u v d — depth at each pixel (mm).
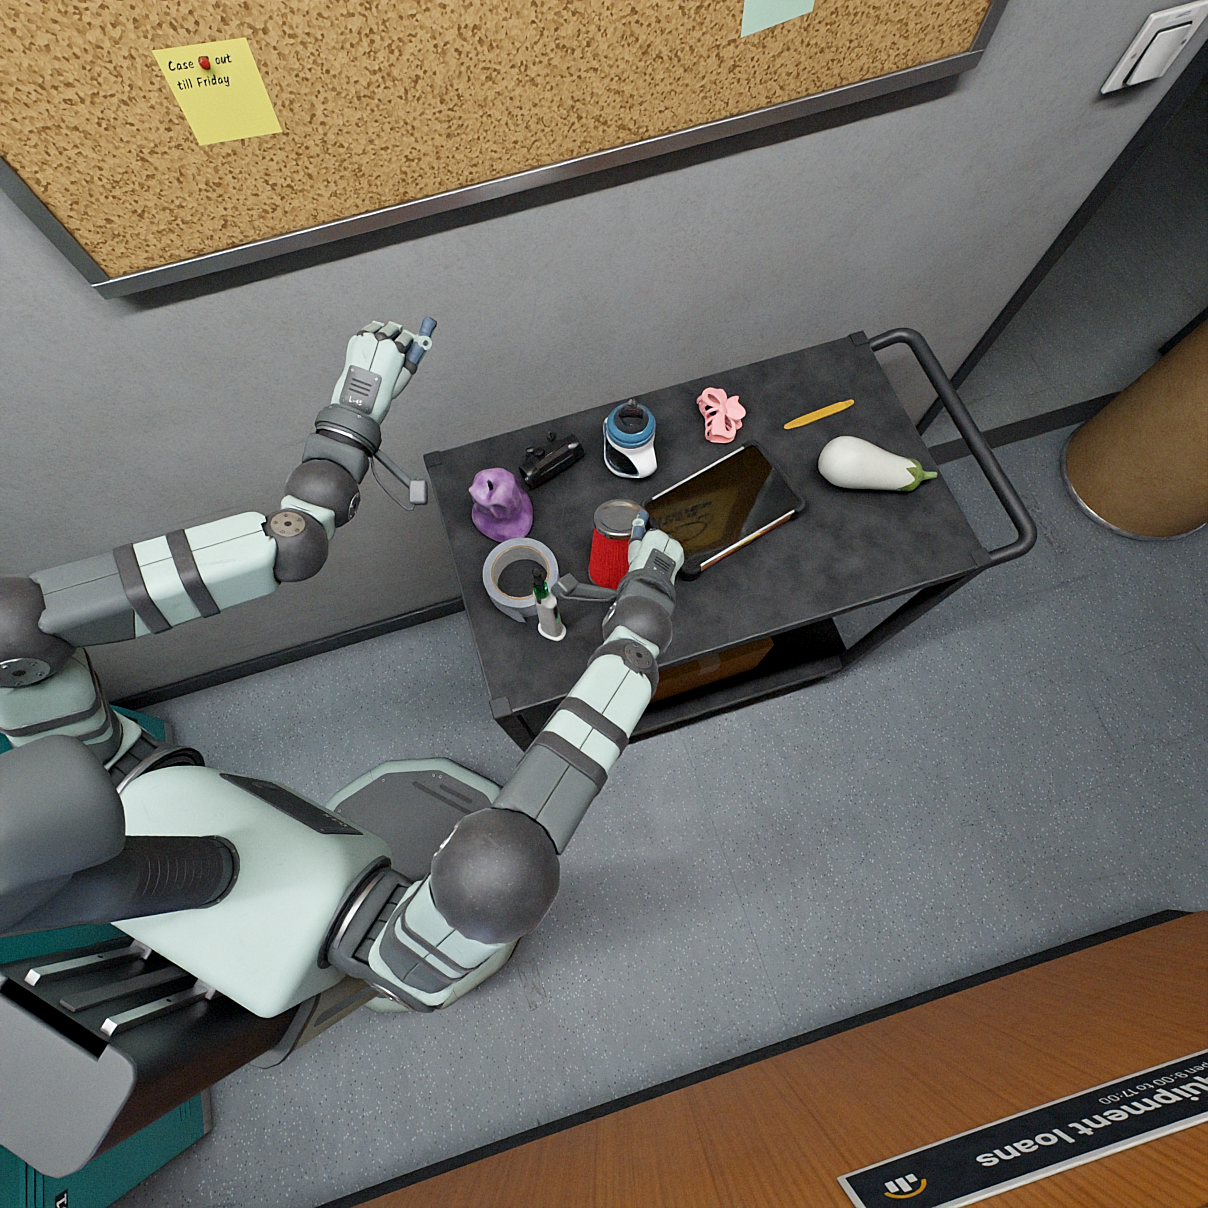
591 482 1070
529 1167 1279
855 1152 984
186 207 676
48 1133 518
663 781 1715
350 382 663
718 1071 1464
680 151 797
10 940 1142
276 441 1046
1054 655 1780
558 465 1047
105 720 654
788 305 1114
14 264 692
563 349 1051
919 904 1601
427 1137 1489
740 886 1629
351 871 694
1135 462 1710
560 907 1629
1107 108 937
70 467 967
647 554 770
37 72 551
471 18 602
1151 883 1597
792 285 1071
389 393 677
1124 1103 898
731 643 979
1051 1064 1053
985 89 848
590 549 1033
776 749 1730
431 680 1823
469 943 482
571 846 1673
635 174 807
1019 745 1709
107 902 507
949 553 1008
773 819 1675
